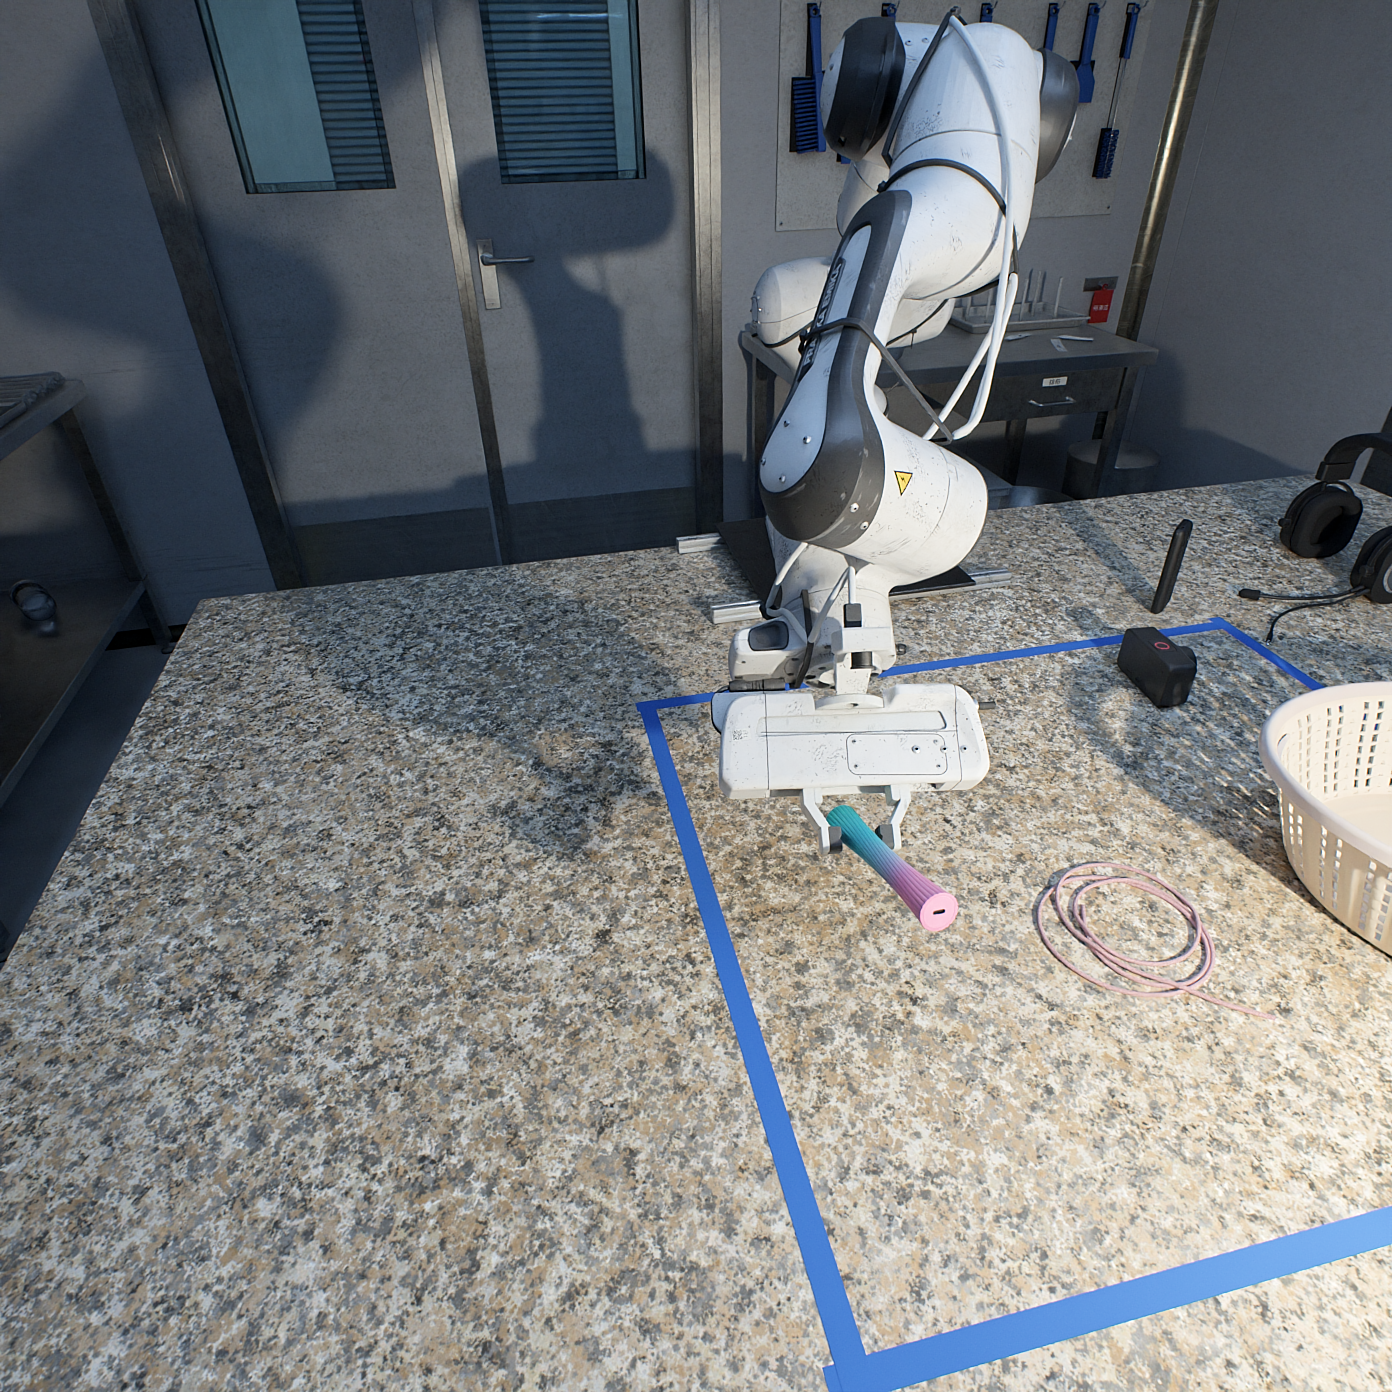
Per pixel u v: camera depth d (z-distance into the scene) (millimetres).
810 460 568
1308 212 2267
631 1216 539
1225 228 2524
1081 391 2390
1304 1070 610
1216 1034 635
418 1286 509
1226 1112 586
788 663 684
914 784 672
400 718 990
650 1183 555
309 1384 471
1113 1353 475
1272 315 2414
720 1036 642
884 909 740
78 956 716
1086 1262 512
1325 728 805
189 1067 630
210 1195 555
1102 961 690
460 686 1043
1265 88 2336
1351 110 2120
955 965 691
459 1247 526
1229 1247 517
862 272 597
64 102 2047
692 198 2468
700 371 2706
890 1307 495
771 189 2483
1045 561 1293
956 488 619
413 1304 501
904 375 604
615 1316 494
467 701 1016
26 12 1952
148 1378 474
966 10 2347
